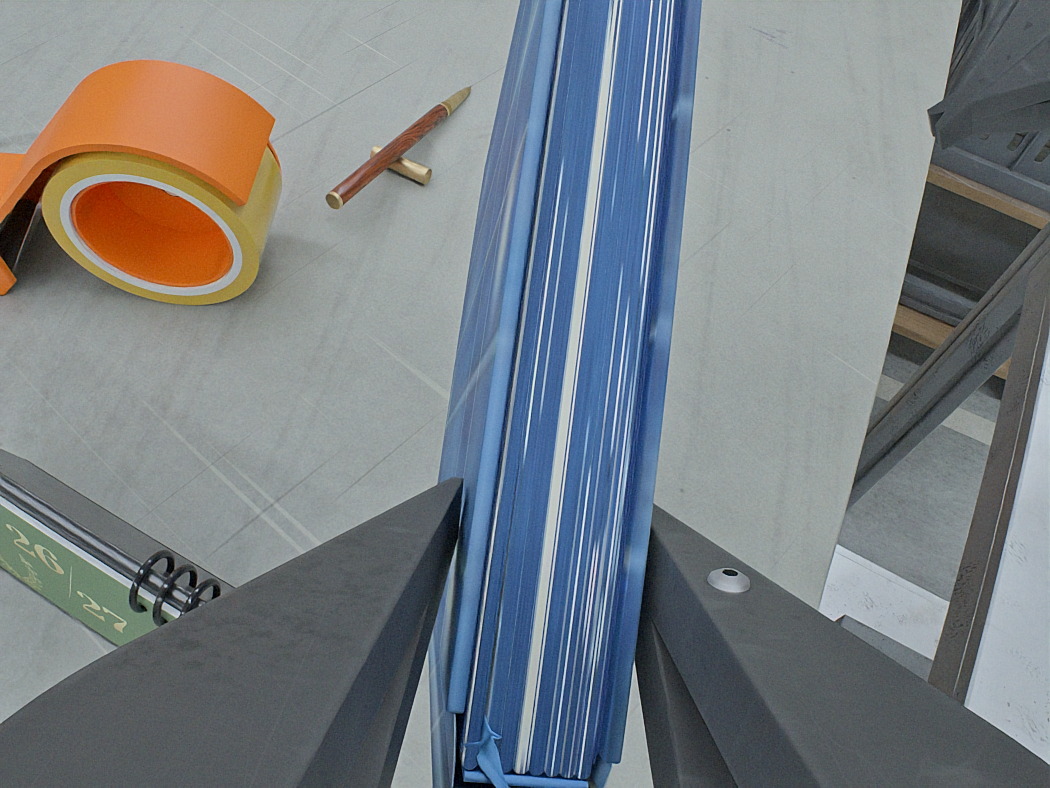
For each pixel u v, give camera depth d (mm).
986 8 992
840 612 995
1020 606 380
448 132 483
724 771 80
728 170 485
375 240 435
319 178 456
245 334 398
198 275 394
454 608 96
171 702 51
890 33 580
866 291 444
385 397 386
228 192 332
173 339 393
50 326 391
